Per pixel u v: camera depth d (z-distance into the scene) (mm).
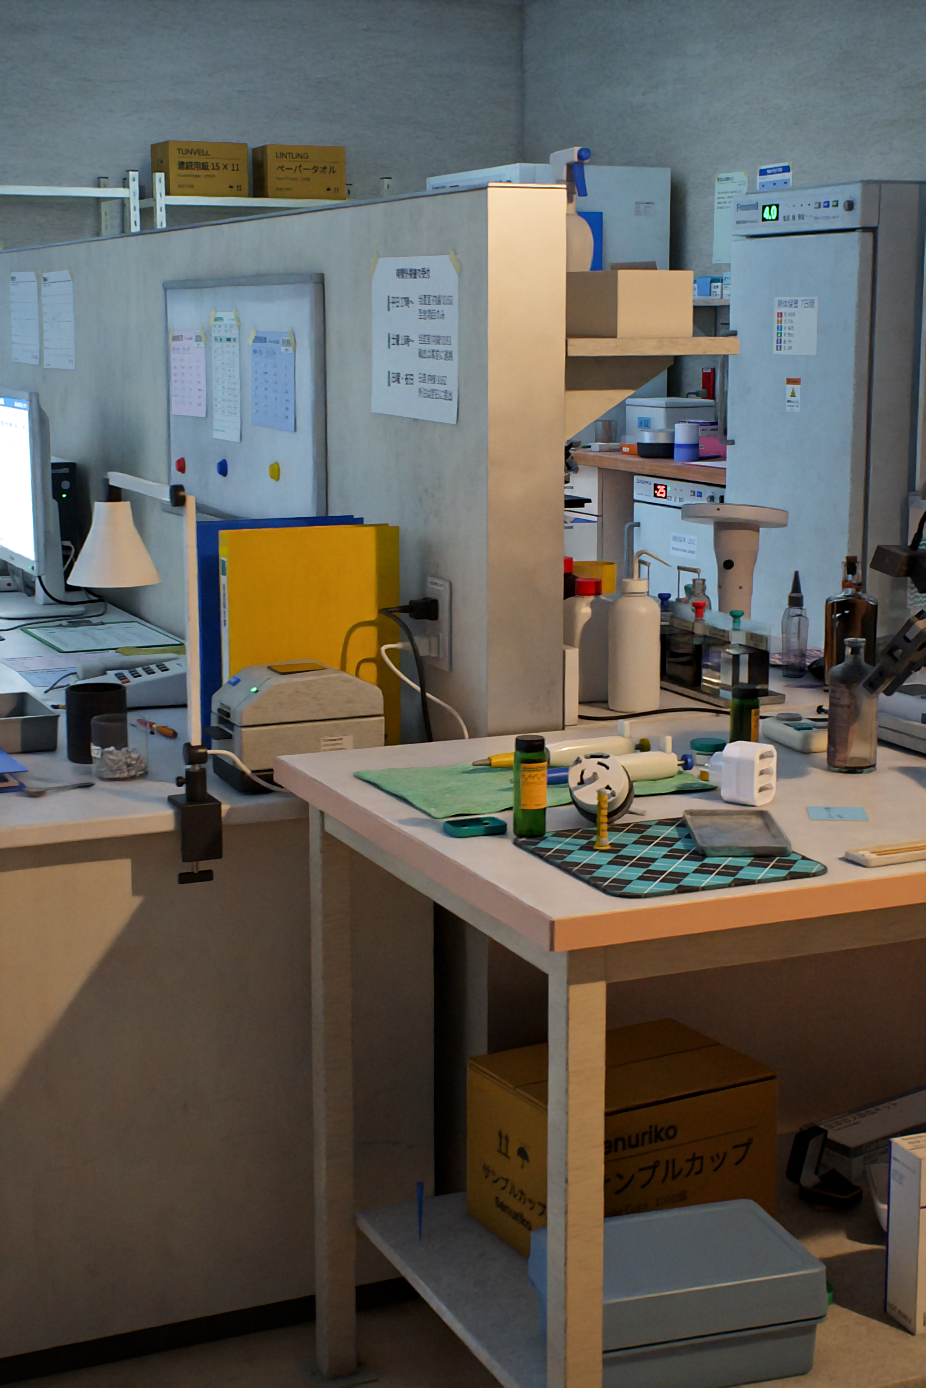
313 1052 2543
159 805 2507
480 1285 2366
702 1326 2104
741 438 5788
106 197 7651
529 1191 2411
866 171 6321
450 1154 2852
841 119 6421
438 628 2739
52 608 4089
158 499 3962
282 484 3251
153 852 2542
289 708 2560
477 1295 2342
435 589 2738
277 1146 2673
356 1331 2716
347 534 2717
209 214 7983
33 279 4788
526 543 2608
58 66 7671
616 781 2092
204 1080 2618
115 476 2662
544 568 2623
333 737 2588
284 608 2699
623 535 6785
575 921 1830
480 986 2715
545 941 1833
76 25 7674
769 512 4054
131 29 7756
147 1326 2641
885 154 6228
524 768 2075
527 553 2610
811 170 6587
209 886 2578
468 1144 2530
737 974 2844
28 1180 2546
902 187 5240
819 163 6544
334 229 3002
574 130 8033
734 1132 2454
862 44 6296
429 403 2725
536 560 2617
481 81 8339
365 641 2752
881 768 2424
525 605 2621
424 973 2718
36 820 2434
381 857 2296
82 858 2507
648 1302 2084
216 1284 2670
